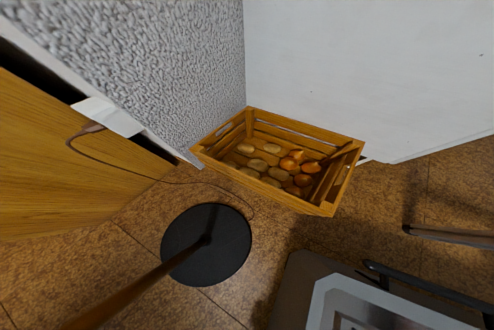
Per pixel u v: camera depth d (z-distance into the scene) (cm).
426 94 22.3
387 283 22.1
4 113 16.6
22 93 16.7
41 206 25.4
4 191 20.6
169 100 23.7
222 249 34.0
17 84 16.1
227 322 28.7
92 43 13.6
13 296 30.9
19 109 17.3
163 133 26.9
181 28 18.6
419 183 46.4
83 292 31.3
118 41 14.9
